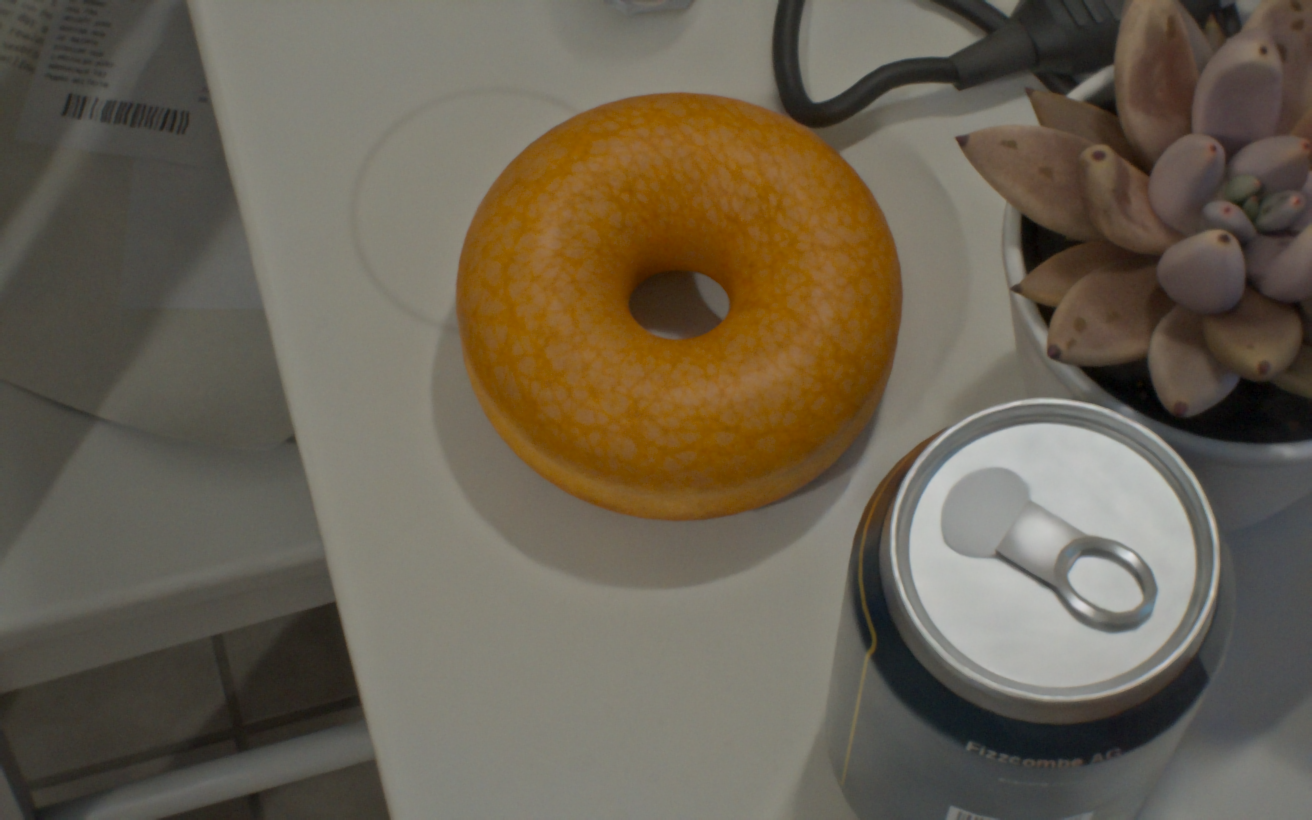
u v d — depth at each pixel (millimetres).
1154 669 451
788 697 569
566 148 577
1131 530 464
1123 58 513
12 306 925
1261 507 549
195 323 922
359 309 607
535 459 571
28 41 968
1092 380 513
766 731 566
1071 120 528
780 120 583
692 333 604
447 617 577
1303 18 517
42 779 1330
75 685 1349
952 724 461
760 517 586
